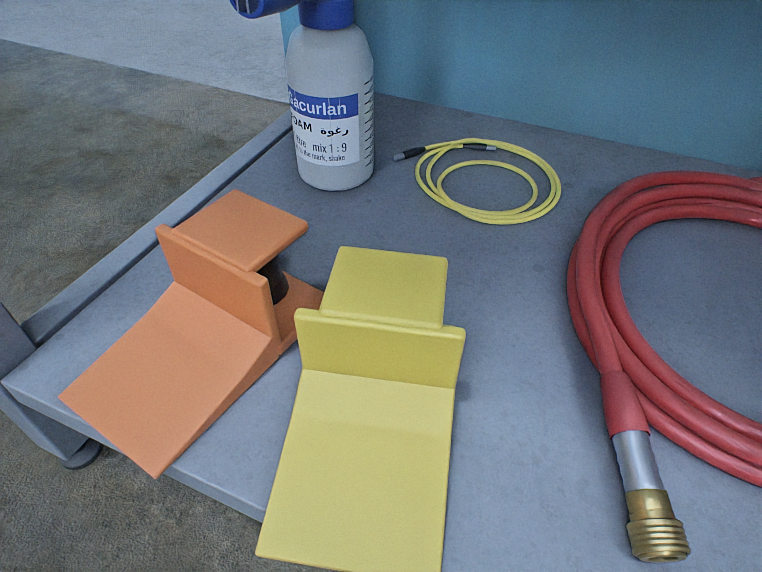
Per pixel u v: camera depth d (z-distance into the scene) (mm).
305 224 382
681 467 340
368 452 329
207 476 331
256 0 367
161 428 346
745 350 411
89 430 365
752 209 529
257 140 639
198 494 481
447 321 429
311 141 520
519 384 385
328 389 351
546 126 721
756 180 547
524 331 422
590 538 307
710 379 391
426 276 341
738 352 410
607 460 343
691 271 477
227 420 360
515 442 351
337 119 499
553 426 360
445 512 317
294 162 604
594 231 452
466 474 335
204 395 359
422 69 740
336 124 502
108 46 1273
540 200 555
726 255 494
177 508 471
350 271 344
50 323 422
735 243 507
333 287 333
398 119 683
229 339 383
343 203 547
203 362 376
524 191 567
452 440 352
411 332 312
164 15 1443
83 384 372
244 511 337
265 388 380
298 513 308
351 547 296
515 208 544
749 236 516
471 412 368
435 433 335
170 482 489
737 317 437
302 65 469
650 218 506
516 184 577
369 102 511
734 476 336
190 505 474
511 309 440
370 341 324
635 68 628
